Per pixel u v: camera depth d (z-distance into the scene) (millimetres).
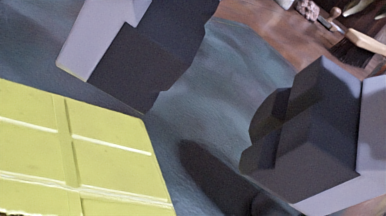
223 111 292
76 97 207
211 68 342
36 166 136
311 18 861
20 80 193
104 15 52
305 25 796
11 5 239
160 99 254
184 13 58
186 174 210
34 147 142
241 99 328
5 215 121
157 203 158
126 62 58
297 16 826
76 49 58
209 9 61
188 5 59
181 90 280
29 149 140
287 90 77
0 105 148
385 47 799
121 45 55
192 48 56
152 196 157
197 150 234
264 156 68
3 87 156
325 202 68
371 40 743
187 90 285
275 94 77
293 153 62
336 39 890
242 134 281
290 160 63
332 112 64
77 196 138
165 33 55
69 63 61
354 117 66
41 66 210
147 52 55
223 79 339
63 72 217
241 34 478
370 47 727
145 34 53
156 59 56
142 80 59
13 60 201
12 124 146
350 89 69
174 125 240
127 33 54
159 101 252
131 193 152
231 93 326
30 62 208
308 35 730
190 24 58
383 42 2369
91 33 55
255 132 77
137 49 55
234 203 215
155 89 60
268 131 74
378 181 60
